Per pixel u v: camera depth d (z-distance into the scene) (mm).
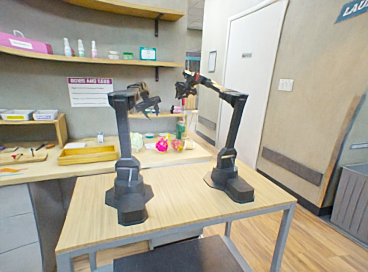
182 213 801
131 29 1471
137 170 848
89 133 1611
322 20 1862
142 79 1609
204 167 1198
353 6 1703
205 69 3930
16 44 1182
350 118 1685
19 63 1340
